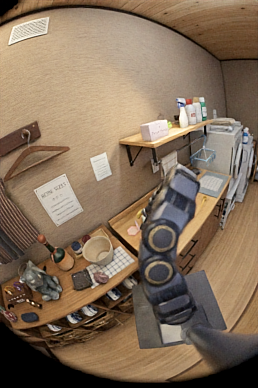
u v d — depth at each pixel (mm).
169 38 869
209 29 785
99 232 762
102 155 757
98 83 620
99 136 718
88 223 768
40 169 513
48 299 290
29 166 426
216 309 275
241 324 373
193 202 217
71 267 515
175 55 982
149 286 153
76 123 604
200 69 1343
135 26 612
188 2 384
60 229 629
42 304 253
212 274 1033
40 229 533
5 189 373
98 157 741
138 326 260
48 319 181
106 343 378
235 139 1070
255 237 1240
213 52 1466
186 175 254
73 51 443
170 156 809
